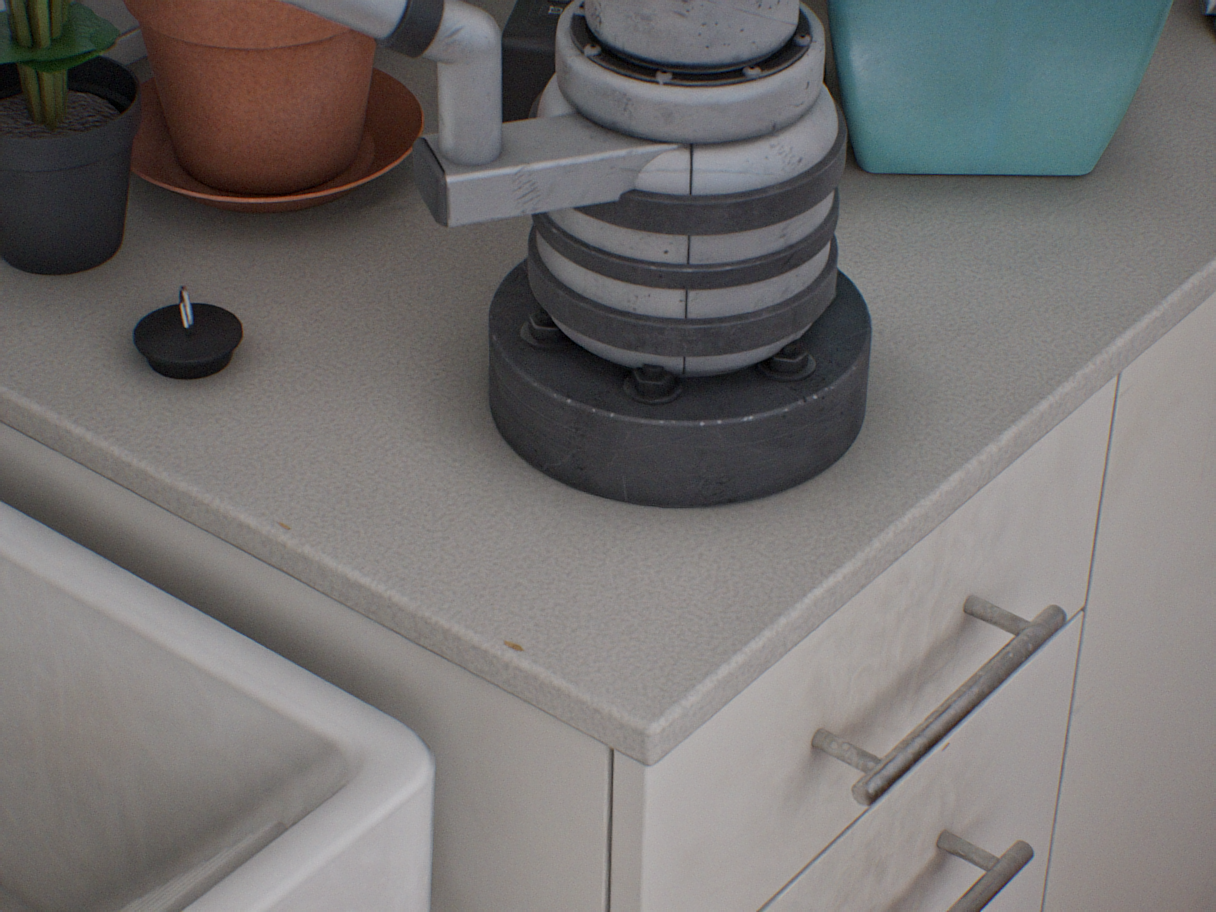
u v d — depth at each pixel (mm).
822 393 1252
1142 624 1589
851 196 1486
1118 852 1708
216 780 1264
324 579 1228
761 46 1182
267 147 1441
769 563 1225
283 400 1320
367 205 1468
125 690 1279
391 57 1604
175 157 1495
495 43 1143
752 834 1276
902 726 1368
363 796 1158
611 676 1161
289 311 1383
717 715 1202
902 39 1432
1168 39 1641
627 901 1218
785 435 1248
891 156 1490
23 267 1405
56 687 1316
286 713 1208
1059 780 1582
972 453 1296
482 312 1386
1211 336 1506
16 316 1375
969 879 1521
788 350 1256
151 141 1500
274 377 1336
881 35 1430
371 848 1155
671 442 1235
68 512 1357
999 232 1458
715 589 1210
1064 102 1462
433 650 1201
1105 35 1430
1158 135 1546
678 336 1225
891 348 1367
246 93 1416
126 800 1321
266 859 1127
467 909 1296
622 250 1212
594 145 1184
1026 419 1321
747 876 1289
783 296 1236
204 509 1262
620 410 1236
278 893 1116
